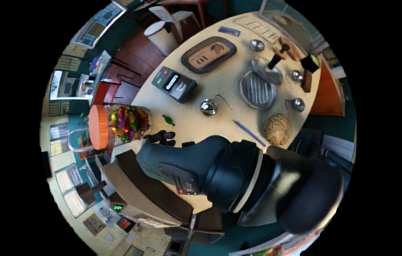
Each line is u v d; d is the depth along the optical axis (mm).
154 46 1103
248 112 239
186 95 234
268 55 185
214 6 456
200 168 64
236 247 371
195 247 609
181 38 972
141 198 210
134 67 1235
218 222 548
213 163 58
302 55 119
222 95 245
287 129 180
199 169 64
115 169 210
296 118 203
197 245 641
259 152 53
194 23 892
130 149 337
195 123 270
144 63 1190
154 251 545
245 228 573
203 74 243
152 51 1128
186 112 270
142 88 284
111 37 676
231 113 248
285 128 177
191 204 327
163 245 803
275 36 137
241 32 181
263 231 380
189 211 285
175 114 276
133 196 195
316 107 554
